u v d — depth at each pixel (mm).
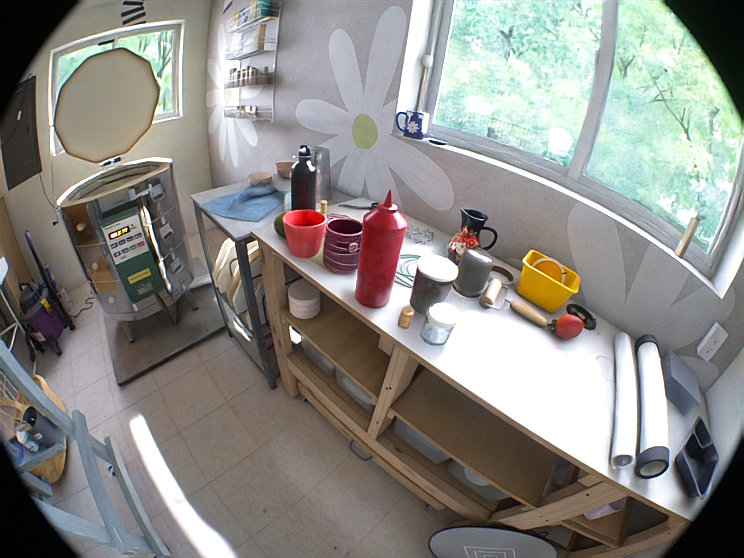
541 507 410
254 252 1102
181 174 1985
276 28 968
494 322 560
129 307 1100
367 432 814
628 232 499
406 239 817
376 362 758
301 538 736
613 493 269
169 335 1362
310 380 961
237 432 1060
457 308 585
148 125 1182
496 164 693
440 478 709
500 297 639
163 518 622
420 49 726
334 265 621
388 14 646
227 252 1132
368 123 912
